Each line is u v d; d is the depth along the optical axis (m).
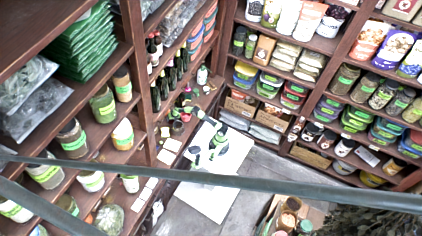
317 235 1.090
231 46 2.981
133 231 2.479
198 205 3.341
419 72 2.395
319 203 3.466
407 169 3.292
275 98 3.182
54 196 1.407
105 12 1.273
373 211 0.849
